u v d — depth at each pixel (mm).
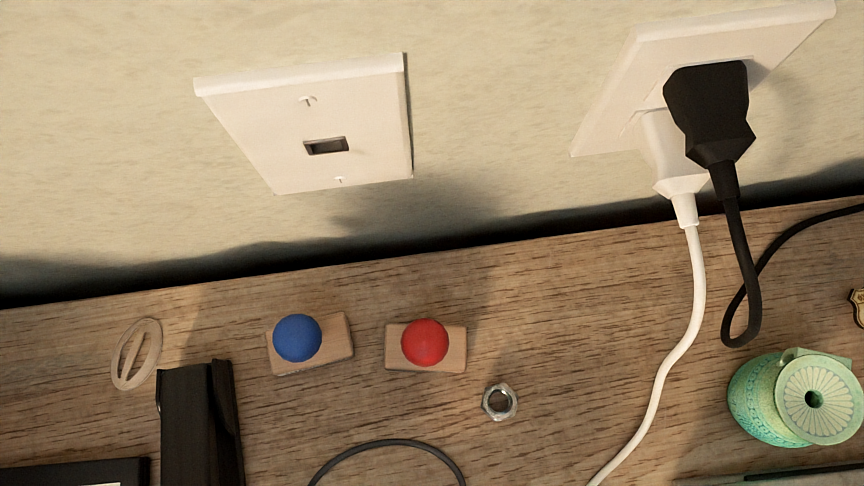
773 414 355
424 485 392
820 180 466
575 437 399
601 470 391
